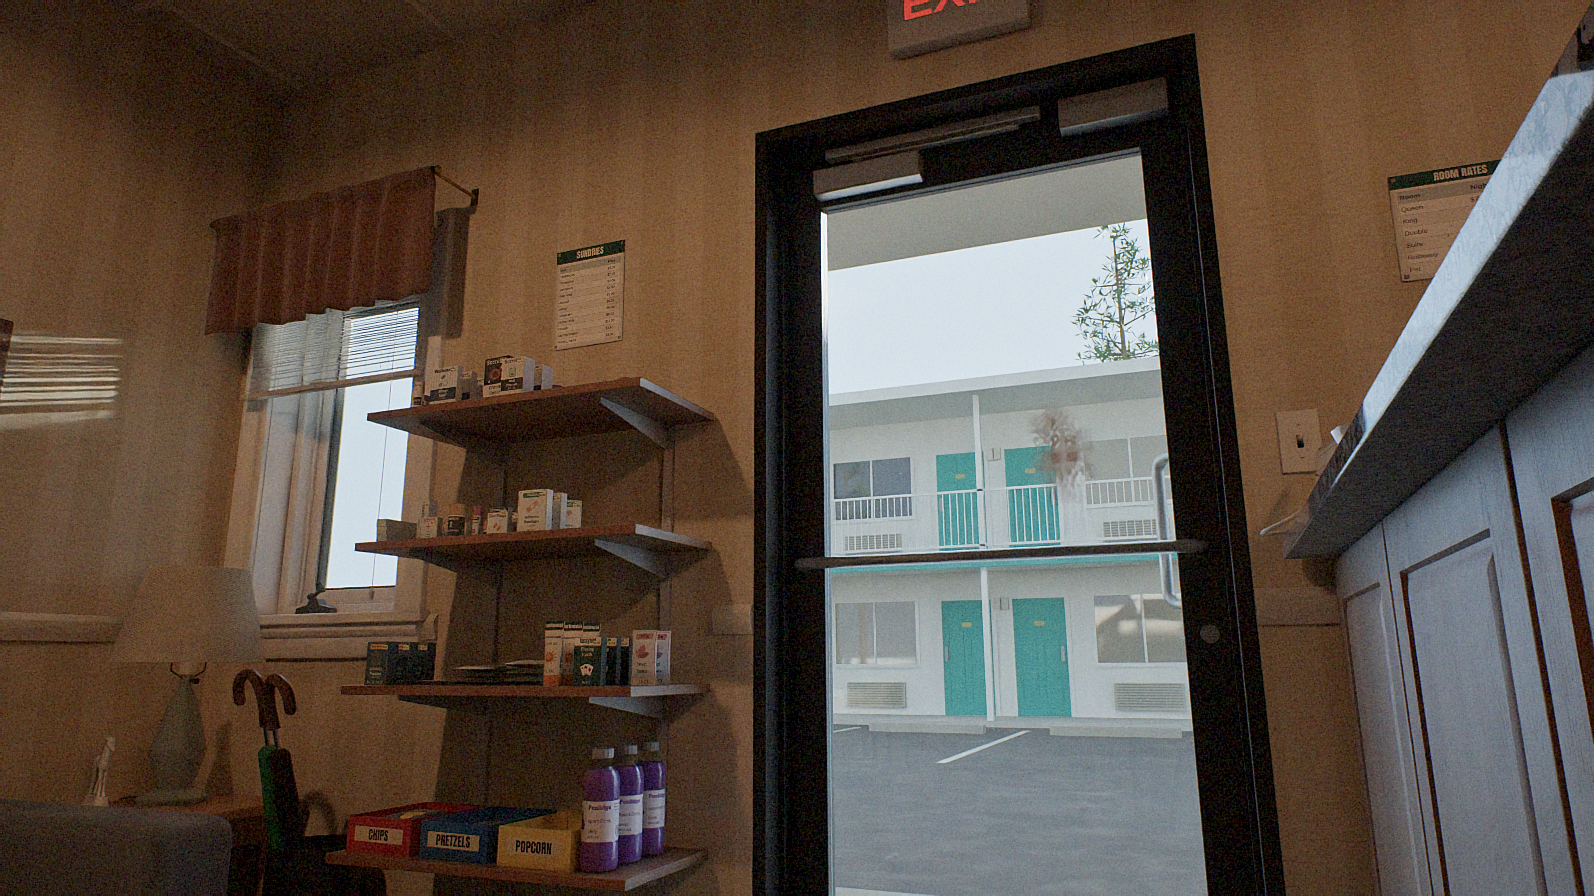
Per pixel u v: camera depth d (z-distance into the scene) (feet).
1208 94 6.321
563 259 8.114
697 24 8.075
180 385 8.795
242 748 8.420
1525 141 1.211
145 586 7.801
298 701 8.281
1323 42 6.107
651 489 7.350
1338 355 5.720
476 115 8.856
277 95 9.956
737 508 7.039
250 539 8.824
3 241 7.569
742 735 6.678
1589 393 1.724
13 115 7.714
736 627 6.816
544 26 8.749
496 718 7.477
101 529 8.053
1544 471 1.984
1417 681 3.467
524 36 8.821
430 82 9.178
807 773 6.810
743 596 6.882
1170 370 6.408
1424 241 5.656
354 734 7.978
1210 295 6.066
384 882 7.574
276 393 8.843
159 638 7.546
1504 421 2.241
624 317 7.766
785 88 7.608
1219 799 5.809
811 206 7.713
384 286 8.109
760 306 7.302
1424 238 5.659
